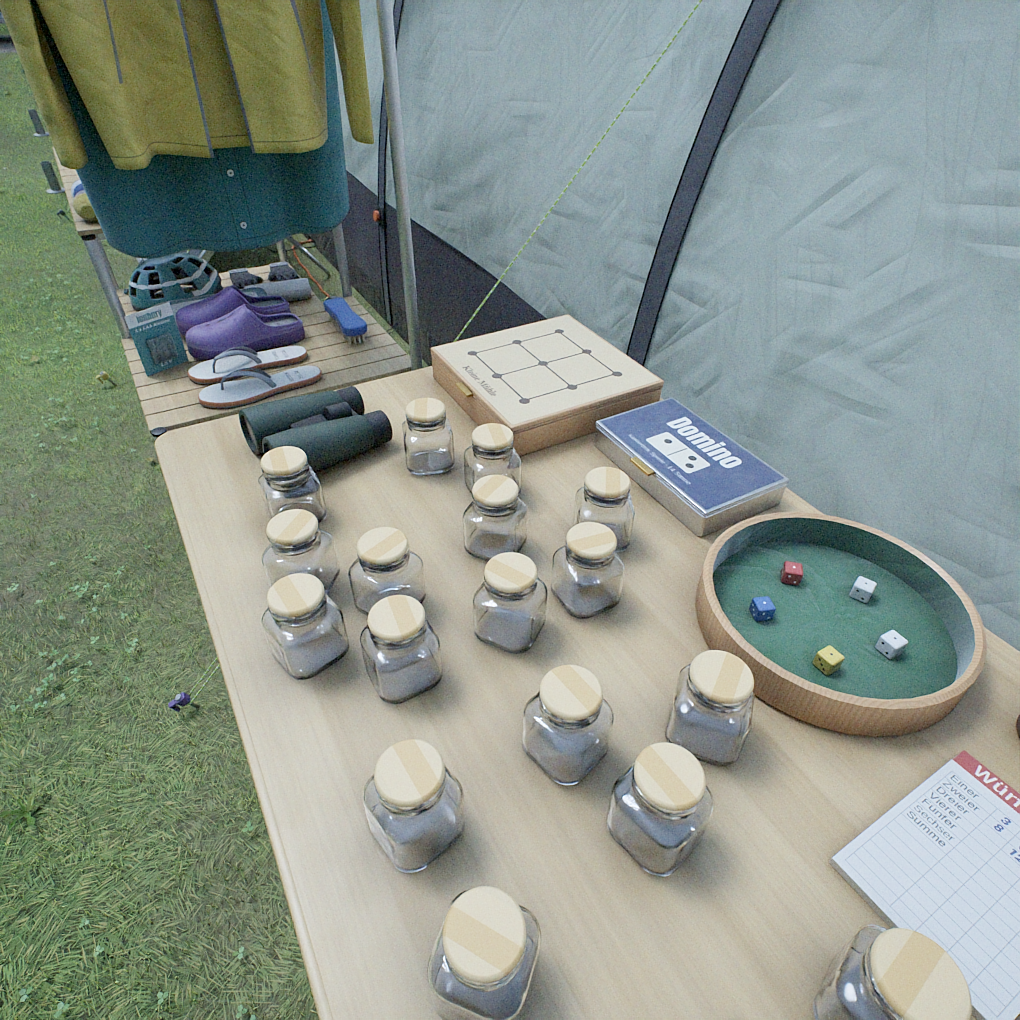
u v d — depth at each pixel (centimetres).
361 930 42.5
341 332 146.2
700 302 122.7
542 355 89.9
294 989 99.9
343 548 68.1
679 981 40.7
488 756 51.2
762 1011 39.7
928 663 57.3
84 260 307.5
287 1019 97.3
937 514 96.3
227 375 124.7
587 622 61.2
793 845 46.7
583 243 149.2
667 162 125.8
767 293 111.3
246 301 143.9
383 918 43.0
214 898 108.9
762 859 45.9
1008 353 85.8
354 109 106.8
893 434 98.8
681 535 70.1
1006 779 50.6
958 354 90.1
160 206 113.3
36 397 220.5
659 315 131.5
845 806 48.8
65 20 85.0
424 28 196.5
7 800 120.9
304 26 100.0
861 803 49.0
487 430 71.0
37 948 104.0
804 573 65.1
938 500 95.7
